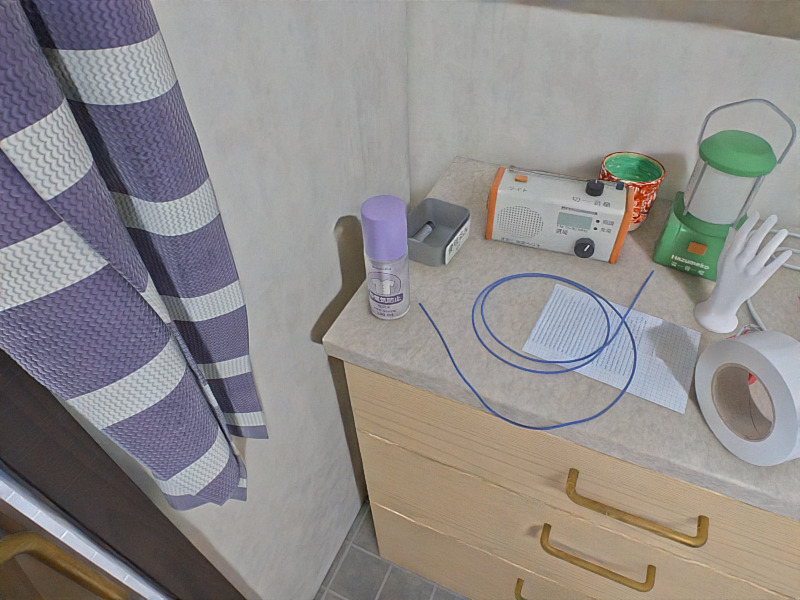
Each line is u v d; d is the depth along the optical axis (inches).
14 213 8.62
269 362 26.97
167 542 21.97
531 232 26.93
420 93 33.21
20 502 52.43
